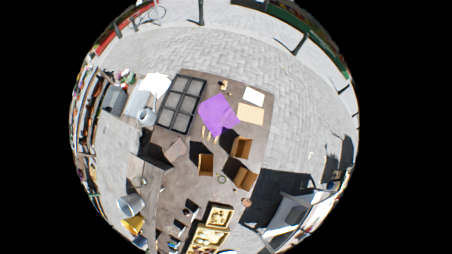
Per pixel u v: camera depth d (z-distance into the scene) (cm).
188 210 67.9
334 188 108.1
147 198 47.2
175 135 79.0
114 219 99.0
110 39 204.9
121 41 209.7
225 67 178.4
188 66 177.8
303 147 156.0
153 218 44.1
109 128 151.9
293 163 150.4
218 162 76.3
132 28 222.2
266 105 85.5
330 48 184.3
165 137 78.4
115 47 203.8
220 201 70.5
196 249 51.0
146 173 50.5
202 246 51.7
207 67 177.4
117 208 115.7
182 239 59.2
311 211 54.4
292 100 172.4
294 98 173.3
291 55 198.8
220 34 198.9
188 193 71.0
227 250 108.2
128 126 154.2
